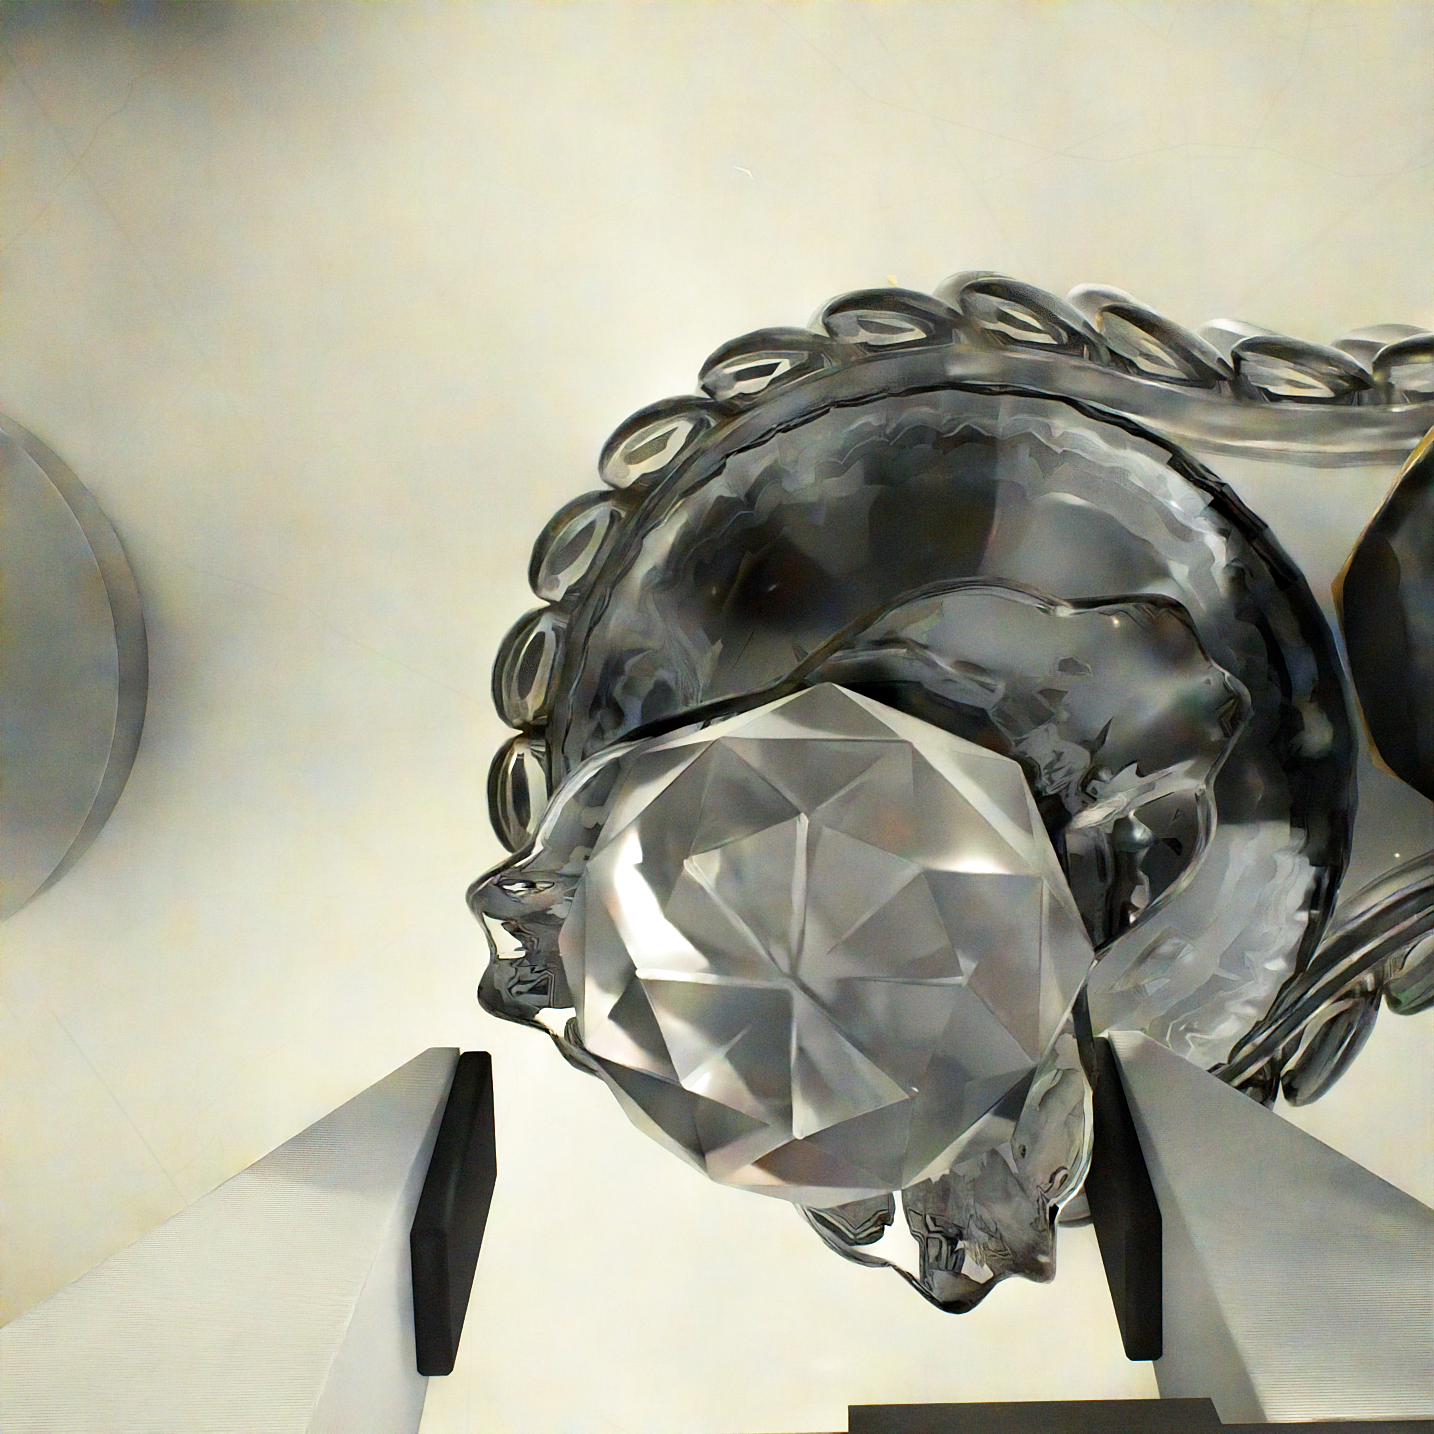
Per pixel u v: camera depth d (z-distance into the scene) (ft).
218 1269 0.574
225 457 1.258
